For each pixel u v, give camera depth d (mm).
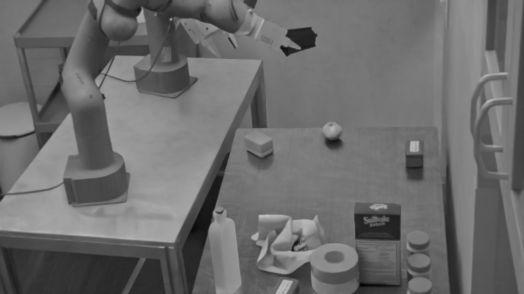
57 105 3561
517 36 987
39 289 3414
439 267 1988
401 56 3611
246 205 2236
